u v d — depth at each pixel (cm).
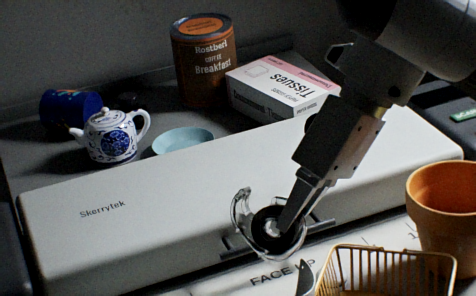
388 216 138.7
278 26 199.7
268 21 198.3
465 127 144.5
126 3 184.5
